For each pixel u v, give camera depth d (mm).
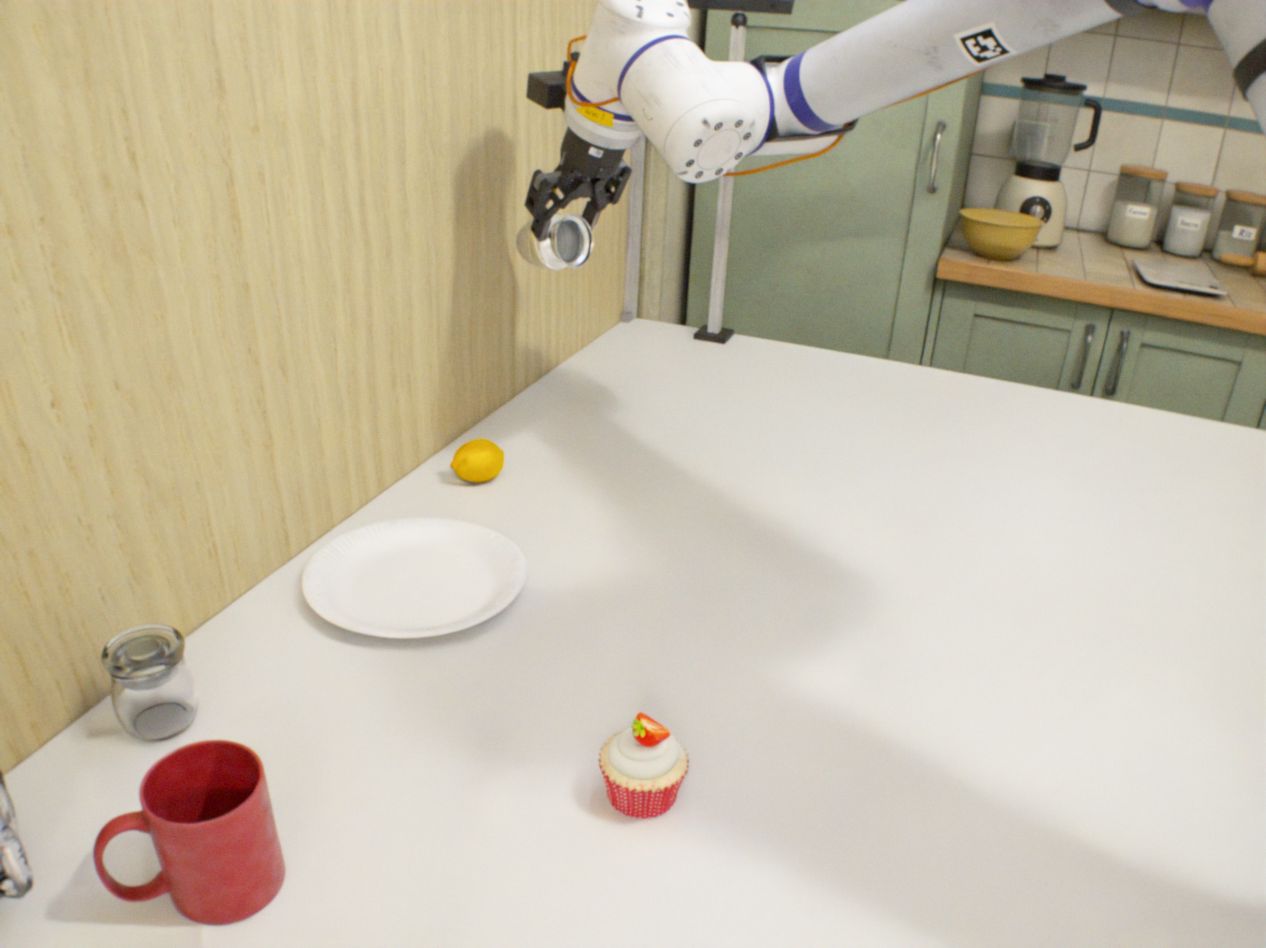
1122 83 2218
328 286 997
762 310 2229
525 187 1357
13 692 719
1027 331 2022
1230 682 904
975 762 798
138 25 696
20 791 708
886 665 915
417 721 816
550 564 1050
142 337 777
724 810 742
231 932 615
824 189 2061
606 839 710
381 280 1083
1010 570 1080
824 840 717
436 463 1256
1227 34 516
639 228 1763
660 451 1318
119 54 687
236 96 813
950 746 815
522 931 634
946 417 1478
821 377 1606
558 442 1330
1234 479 1330
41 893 626
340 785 744
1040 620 992
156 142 743
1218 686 898
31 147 638
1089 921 651
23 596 714
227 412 894
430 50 1068
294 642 904
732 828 725
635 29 976
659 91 955
